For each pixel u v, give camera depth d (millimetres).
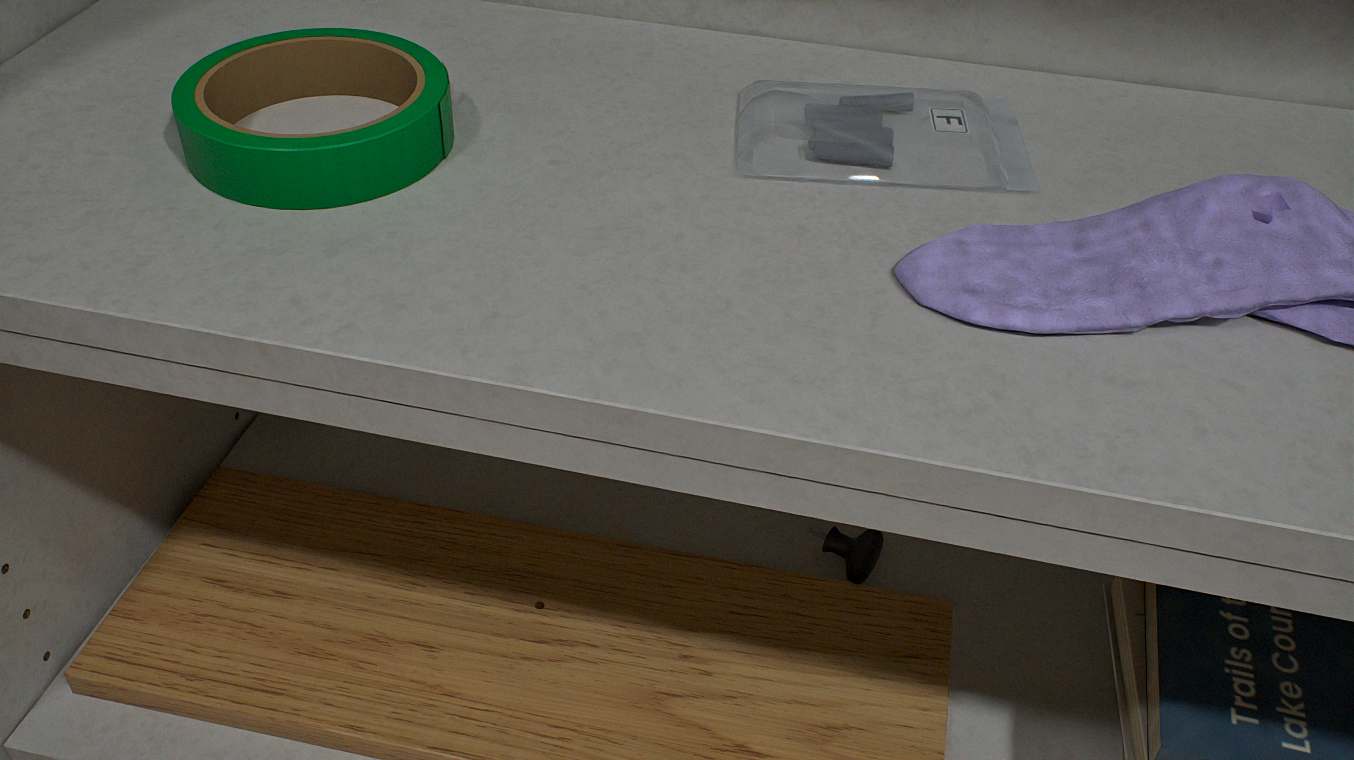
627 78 517
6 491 560
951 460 342
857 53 541
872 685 606
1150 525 337
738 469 362
